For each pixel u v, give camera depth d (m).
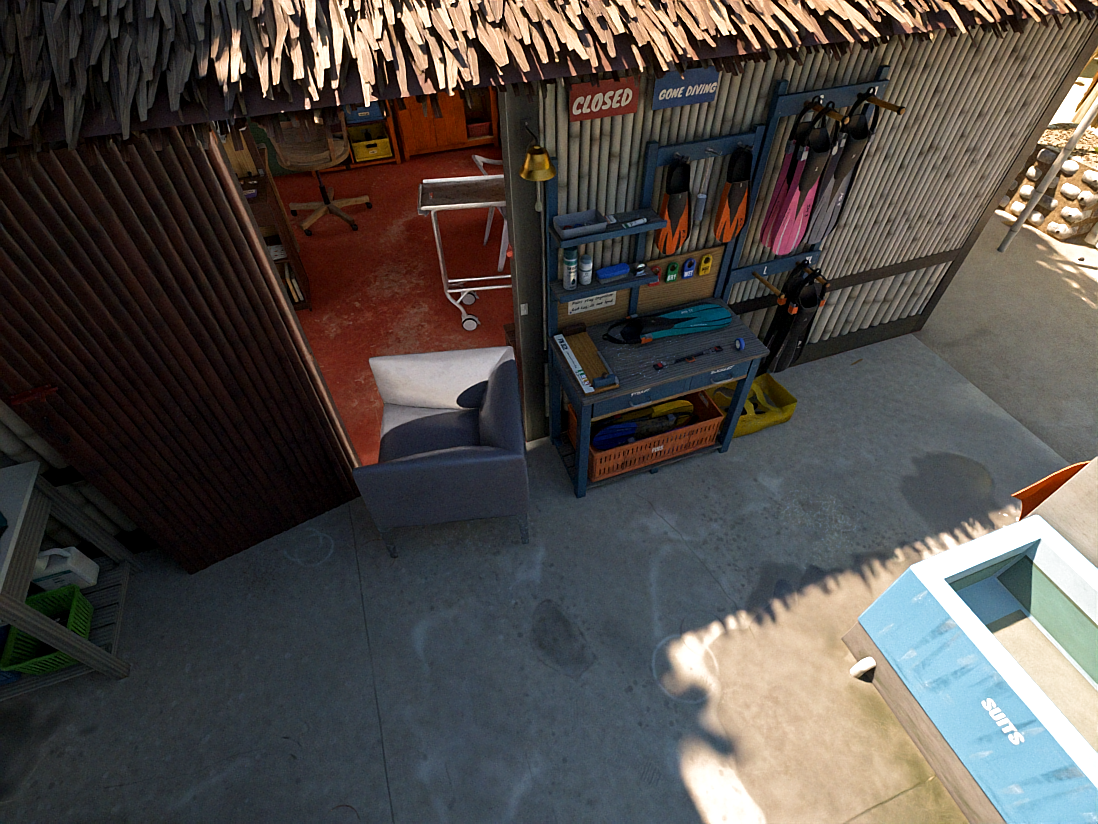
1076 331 3.893
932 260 3.365
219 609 2.567
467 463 2.235
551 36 1.437
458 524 2.865
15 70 1.190
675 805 2.072
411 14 1.385
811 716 2.272
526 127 1.947
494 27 1.425
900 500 2.963
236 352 2.083
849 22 1.696
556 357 2.638
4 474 2.098
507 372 2.576
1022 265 4.433
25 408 1.813
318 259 4.482
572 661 2.415
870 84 2.261
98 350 1.819
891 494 2.989
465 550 2.767
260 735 2.225
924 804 2.075
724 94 2.139
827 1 1.628
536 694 2.326
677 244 2.427
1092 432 3.280
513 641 2.471
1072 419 3.348
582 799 2.084
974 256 4.519
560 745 2.202
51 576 2.346
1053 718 1.656
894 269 3.295
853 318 3.512
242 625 2.518
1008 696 1.732
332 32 1.362
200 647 2.453
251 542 2.745
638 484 3.031
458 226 4.823
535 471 3.088
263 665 2.403
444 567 2.706
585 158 2.122
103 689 2.338
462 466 2.239
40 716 2.270
